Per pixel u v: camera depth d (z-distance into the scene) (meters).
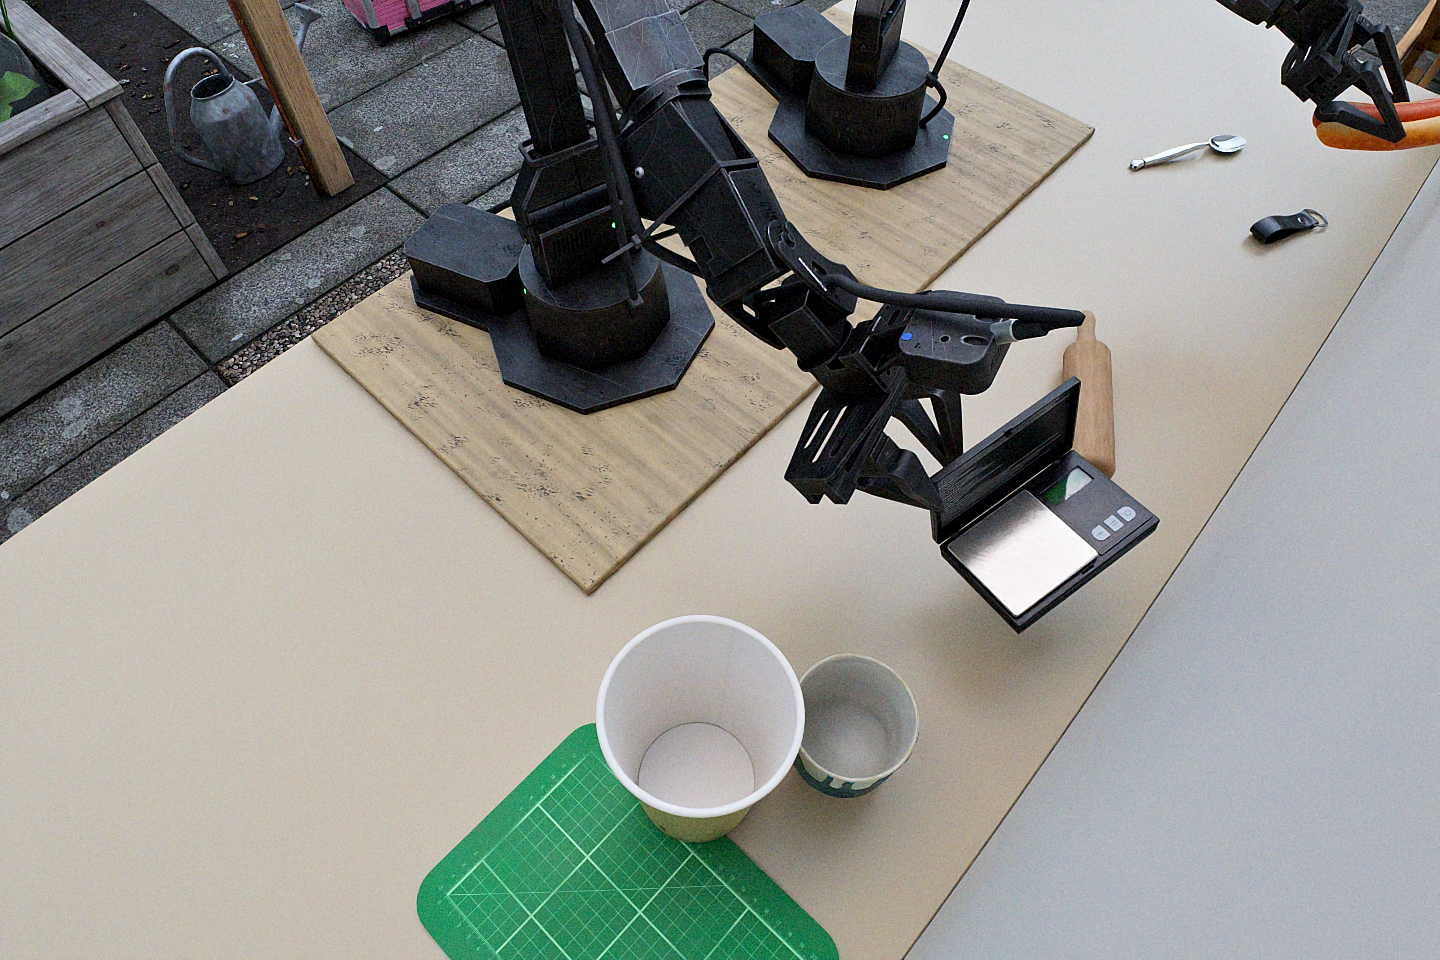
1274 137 0.979
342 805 0.574
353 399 0.765
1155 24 1.114
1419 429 0.289
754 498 0.707
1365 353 0.520
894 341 0.458
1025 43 1.083
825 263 0.473
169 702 0.612
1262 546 0.411
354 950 0.525
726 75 1.021
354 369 0.771
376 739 0.599
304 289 1.884
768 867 0.553
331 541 0.686
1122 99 1.017
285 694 0.616
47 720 0.604
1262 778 0.207
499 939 0.527
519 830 0.563
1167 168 0.944
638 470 0.710
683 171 0.448
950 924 0.464
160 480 0.719
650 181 0.461
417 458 0.730
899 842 0.561
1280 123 0.995
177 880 0.546
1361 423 0.389
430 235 0.789
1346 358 0.586
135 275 1.741
